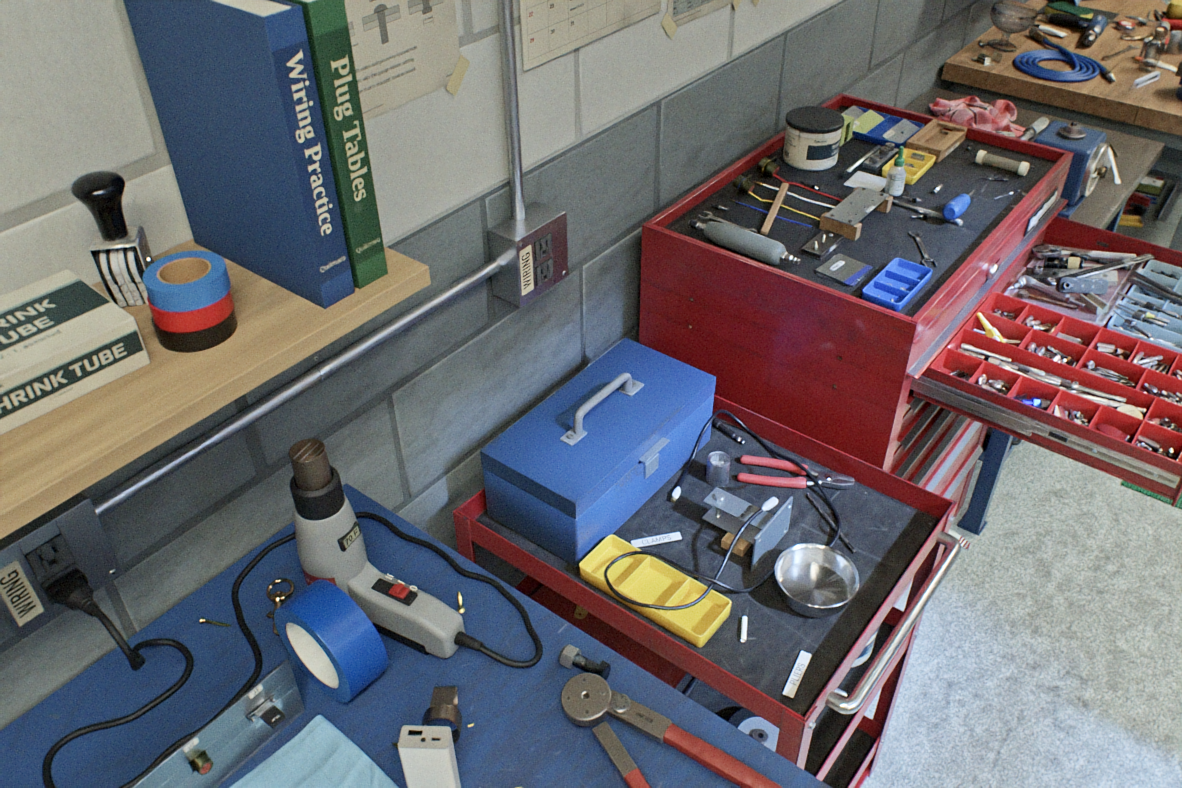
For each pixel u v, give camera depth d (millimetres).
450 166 1217
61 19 793
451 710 965
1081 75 2393
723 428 1585
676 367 1518
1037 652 2175
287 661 954
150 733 988
